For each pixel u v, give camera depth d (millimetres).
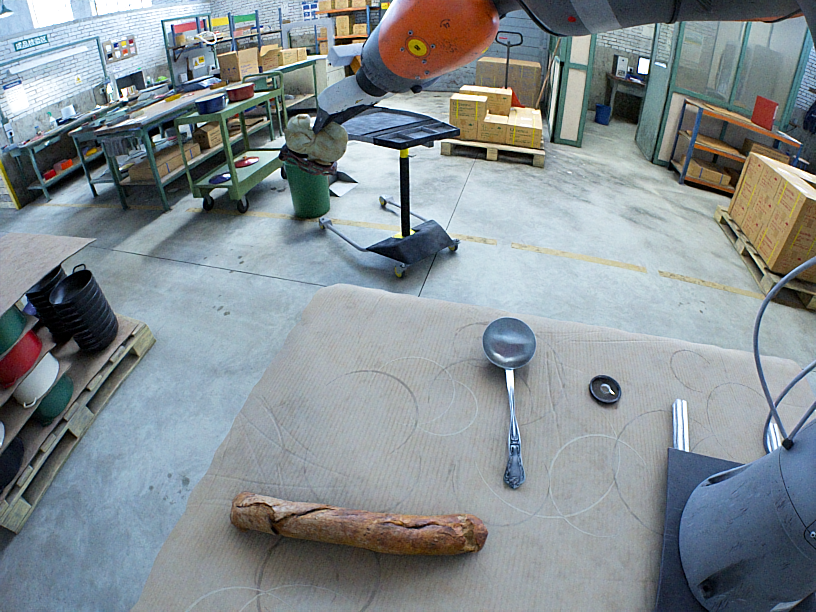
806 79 3901
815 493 223
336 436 563
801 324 1787
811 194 1669
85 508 1032
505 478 502
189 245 2450
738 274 2199
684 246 2447
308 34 6142
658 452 516
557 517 457
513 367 648
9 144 3165
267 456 530
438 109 5185
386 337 722
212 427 1391
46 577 787
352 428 574
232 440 553
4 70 2731
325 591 385
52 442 1104
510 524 455
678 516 408
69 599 757
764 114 2668
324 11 5318
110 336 1493
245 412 598
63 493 1054
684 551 360
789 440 283
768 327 1781
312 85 4899
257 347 1733
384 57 422
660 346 691
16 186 3447
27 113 3289
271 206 2836
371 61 443
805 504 227
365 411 599
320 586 390
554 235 2482
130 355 1639
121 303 1977
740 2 207
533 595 377
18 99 3078
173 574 374
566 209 2783
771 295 291
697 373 631
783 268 1961
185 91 3280
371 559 422
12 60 2605
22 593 712
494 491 494
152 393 1495
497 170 3334
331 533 415
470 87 3921
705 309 1916
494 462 529
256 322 1861
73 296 1265
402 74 439
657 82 3594
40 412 1114
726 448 501
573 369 657
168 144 3913
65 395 1227
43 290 1336
